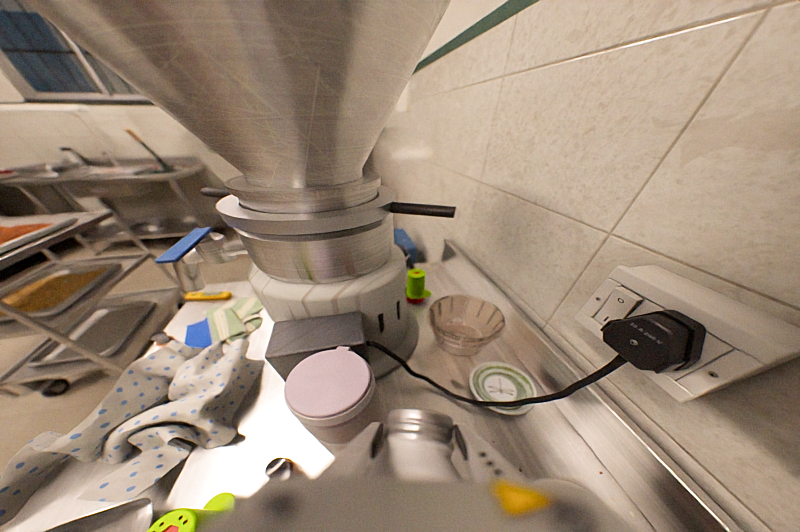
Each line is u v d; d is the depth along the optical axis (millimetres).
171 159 2439
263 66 143
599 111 259
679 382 198
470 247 600
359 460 102
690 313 184
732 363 167
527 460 317
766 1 153
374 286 308
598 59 251
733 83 171
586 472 306
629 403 284
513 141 391
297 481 51
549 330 388
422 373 427
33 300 1022
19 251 842
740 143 173
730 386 200
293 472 296
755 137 166
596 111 262
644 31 213
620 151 247
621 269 226
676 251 218
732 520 209
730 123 176
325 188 234
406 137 961
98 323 1326
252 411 372
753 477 196
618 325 209
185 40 130
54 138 2181
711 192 191
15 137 2129
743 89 168
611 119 250
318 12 129
